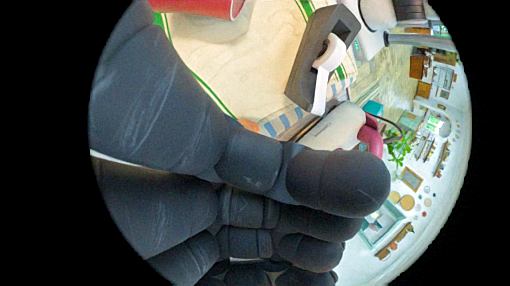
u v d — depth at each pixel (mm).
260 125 183
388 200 1688
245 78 143
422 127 2269
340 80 197
